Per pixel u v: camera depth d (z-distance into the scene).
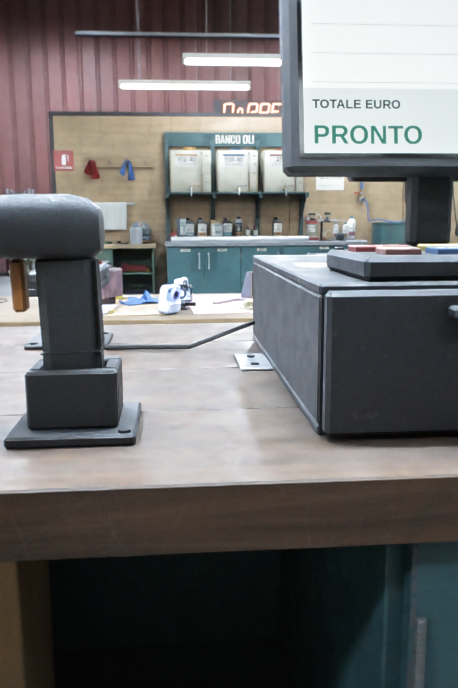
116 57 13.580
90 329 0.489
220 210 7.213
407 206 0.821
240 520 0.412
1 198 0.458
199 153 6.758
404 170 0.741
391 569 0.472
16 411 0.563
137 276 7.239
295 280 0.571
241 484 0.408
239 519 0.412
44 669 0.719
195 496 0.407
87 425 0.488
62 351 0.489
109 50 13.551
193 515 0.409
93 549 0.408
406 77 0.736
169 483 0.407
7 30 13.297
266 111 13.937
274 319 0.696
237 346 0.849
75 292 0.482
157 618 0.963
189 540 0.412
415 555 0.449
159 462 0.442
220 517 0.411
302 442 0.481
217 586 0.962
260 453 0.458
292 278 0.585
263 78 13.885
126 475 0.420
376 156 0.735
